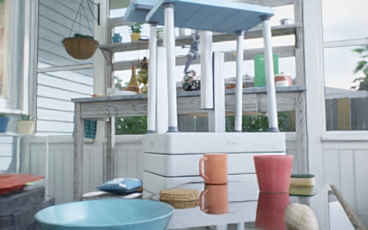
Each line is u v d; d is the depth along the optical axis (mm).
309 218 495
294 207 514
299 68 2442
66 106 3877
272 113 1470
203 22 1605
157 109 1672
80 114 2481
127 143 2921
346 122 8968
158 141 1353
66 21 3922
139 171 2878
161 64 1693
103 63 3031
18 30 3258
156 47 1692
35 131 3259
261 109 2084
